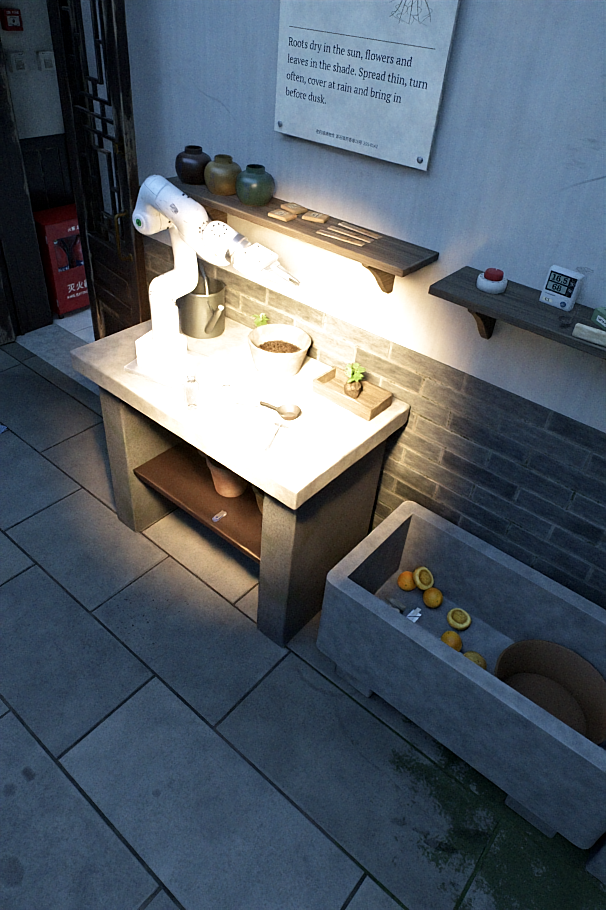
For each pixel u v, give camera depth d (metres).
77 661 1.990
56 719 1.837
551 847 1.663
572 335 1.312
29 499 2.547
